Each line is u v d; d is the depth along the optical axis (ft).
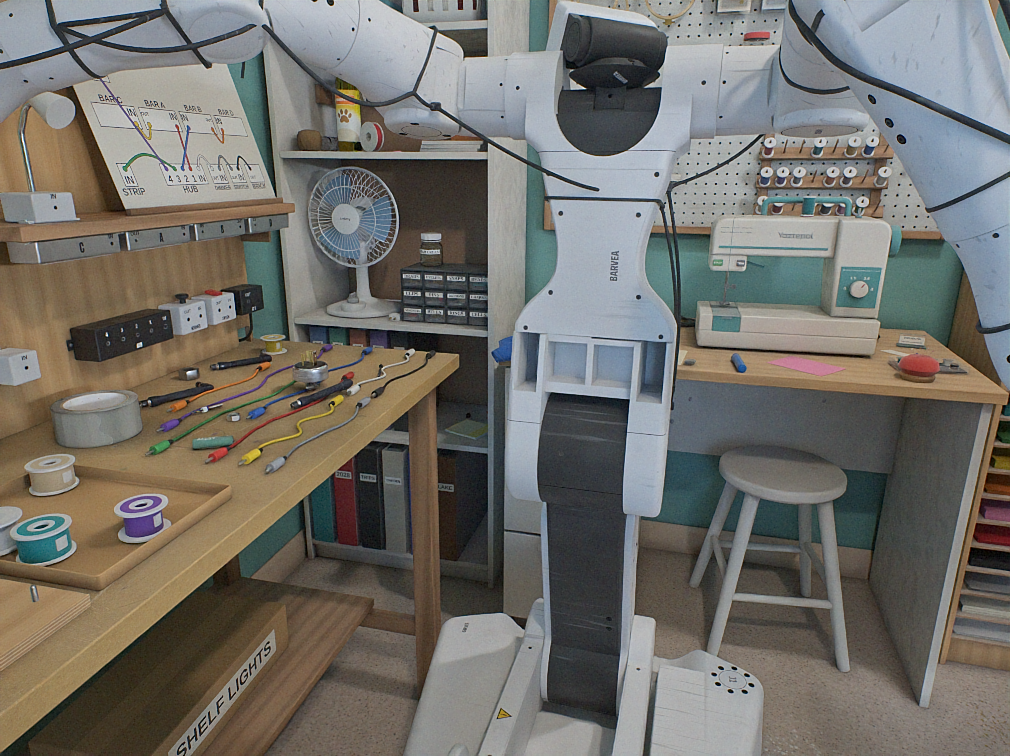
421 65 2.685
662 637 5.955
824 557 5.516
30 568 2.109
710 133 2.707
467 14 5.335
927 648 5.168
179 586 2.154
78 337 3.469
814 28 1.734
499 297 5.970
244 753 3.896
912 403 5.909
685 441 6.721
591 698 3.563
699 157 6.104
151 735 3.598
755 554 7.045
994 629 5.668
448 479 6.402
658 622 6.147
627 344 2.817
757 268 6.314
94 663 1.863
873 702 5.282
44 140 3.271
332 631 4.886
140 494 2.646
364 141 5.909
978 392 4.459
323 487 6.791
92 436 3.073
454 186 6.750
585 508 3.108
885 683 5.475
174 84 3.904
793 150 5.849
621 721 3.135
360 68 2.565
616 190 2.730
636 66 2.656
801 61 2.146
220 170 4.101
